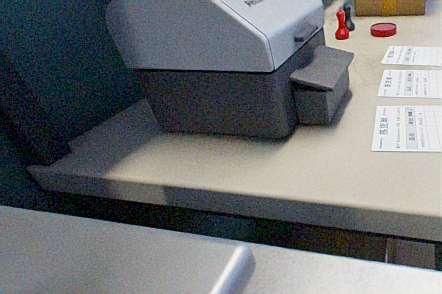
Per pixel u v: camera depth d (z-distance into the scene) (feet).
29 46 1.172
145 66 1.109
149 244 0.337
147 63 1.100
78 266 0.319
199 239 0.341
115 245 0.339
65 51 1.291
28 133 1.081
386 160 1.060
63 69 1.287
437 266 3.706
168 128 1.255
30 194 1.197
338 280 0.700
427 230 0.887
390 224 0.905
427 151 1.085
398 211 0.872
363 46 2.165
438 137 1.153
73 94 1.328
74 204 1.353
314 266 0.733
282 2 1.205
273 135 1.159
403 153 1.089
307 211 0.951
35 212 0.394
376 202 0.897
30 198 1.197
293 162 1.081
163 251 0.328
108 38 1.465
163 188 1.041
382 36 2.322
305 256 0.758
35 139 1.102
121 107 1.545
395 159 1.062
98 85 1.429
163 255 0.324
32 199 1.204
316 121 1.237
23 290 0.300
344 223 0.946
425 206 0.873
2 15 1.093
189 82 1.107
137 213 1.443
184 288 0.291
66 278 0.308
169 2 0.956
